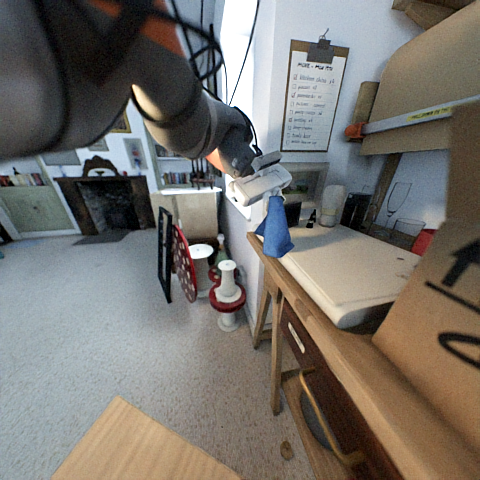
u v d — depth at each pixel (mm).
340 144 693
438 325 190
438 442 175
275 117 598
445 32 407
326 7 498
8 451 707
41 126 83
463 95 386
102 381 936
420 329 208
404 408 200
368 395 212
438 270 186
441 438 178
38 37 72
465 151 134
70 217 2908
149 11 107
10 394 887
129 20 147
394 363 242
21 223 2789
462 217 164
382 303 292
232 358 1041
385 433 190
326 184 762
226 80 381
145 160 2750
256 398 859
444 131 422
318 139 650
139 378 948
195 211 1663
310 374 339
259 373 963
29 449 711
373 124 554
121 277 1833
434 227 637
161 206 1525
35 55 68
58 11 121
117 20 142
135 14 148
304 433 608
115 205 3451
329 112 616
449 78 405
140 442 239
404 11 526
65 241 2772
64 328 1252
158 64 190
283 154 662
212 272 1427
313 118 613
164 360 1035
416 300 209
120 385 918
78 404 846
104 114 186
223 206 2267
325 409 301
